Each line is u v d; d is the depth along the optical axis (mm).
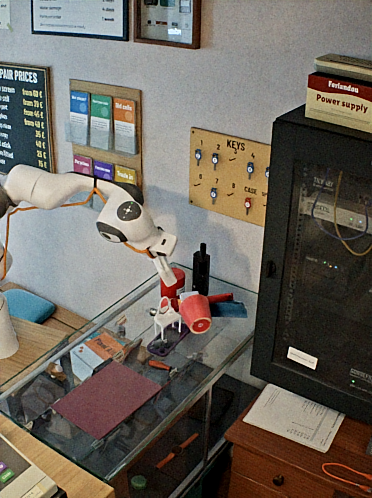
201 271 2139
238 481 1974
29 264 3024
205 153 2083
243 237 2160
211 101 1997
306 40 1706
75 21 2168
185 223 2293
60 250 2819
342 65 1359
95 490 1406
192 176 2159
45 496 1244
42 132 2528
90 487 1413
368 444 1757
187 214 2269
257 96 1888
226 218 2170
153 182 2301
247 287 2246
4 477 1237
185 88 2035
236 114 1963
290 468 1763
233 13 1804
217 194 2128
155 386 1748
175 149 2173
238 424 1906
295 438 1845
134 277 2589
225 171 2067
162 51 2022
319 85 1377
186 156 2157
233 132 2000
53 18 2225
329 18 1631
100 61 2200
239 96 1926
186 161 2167
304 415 1936
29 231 2907
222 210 2145
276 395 2023
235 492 2012
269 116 1894
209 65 1940
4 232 3045
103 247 2627
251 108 1920
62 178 1747
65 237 2756
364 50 1614
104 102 2243
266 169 1922
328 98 1378
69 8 2157
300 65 1754
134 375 1788
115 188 1759
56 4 2185
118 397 1701
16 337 2232
